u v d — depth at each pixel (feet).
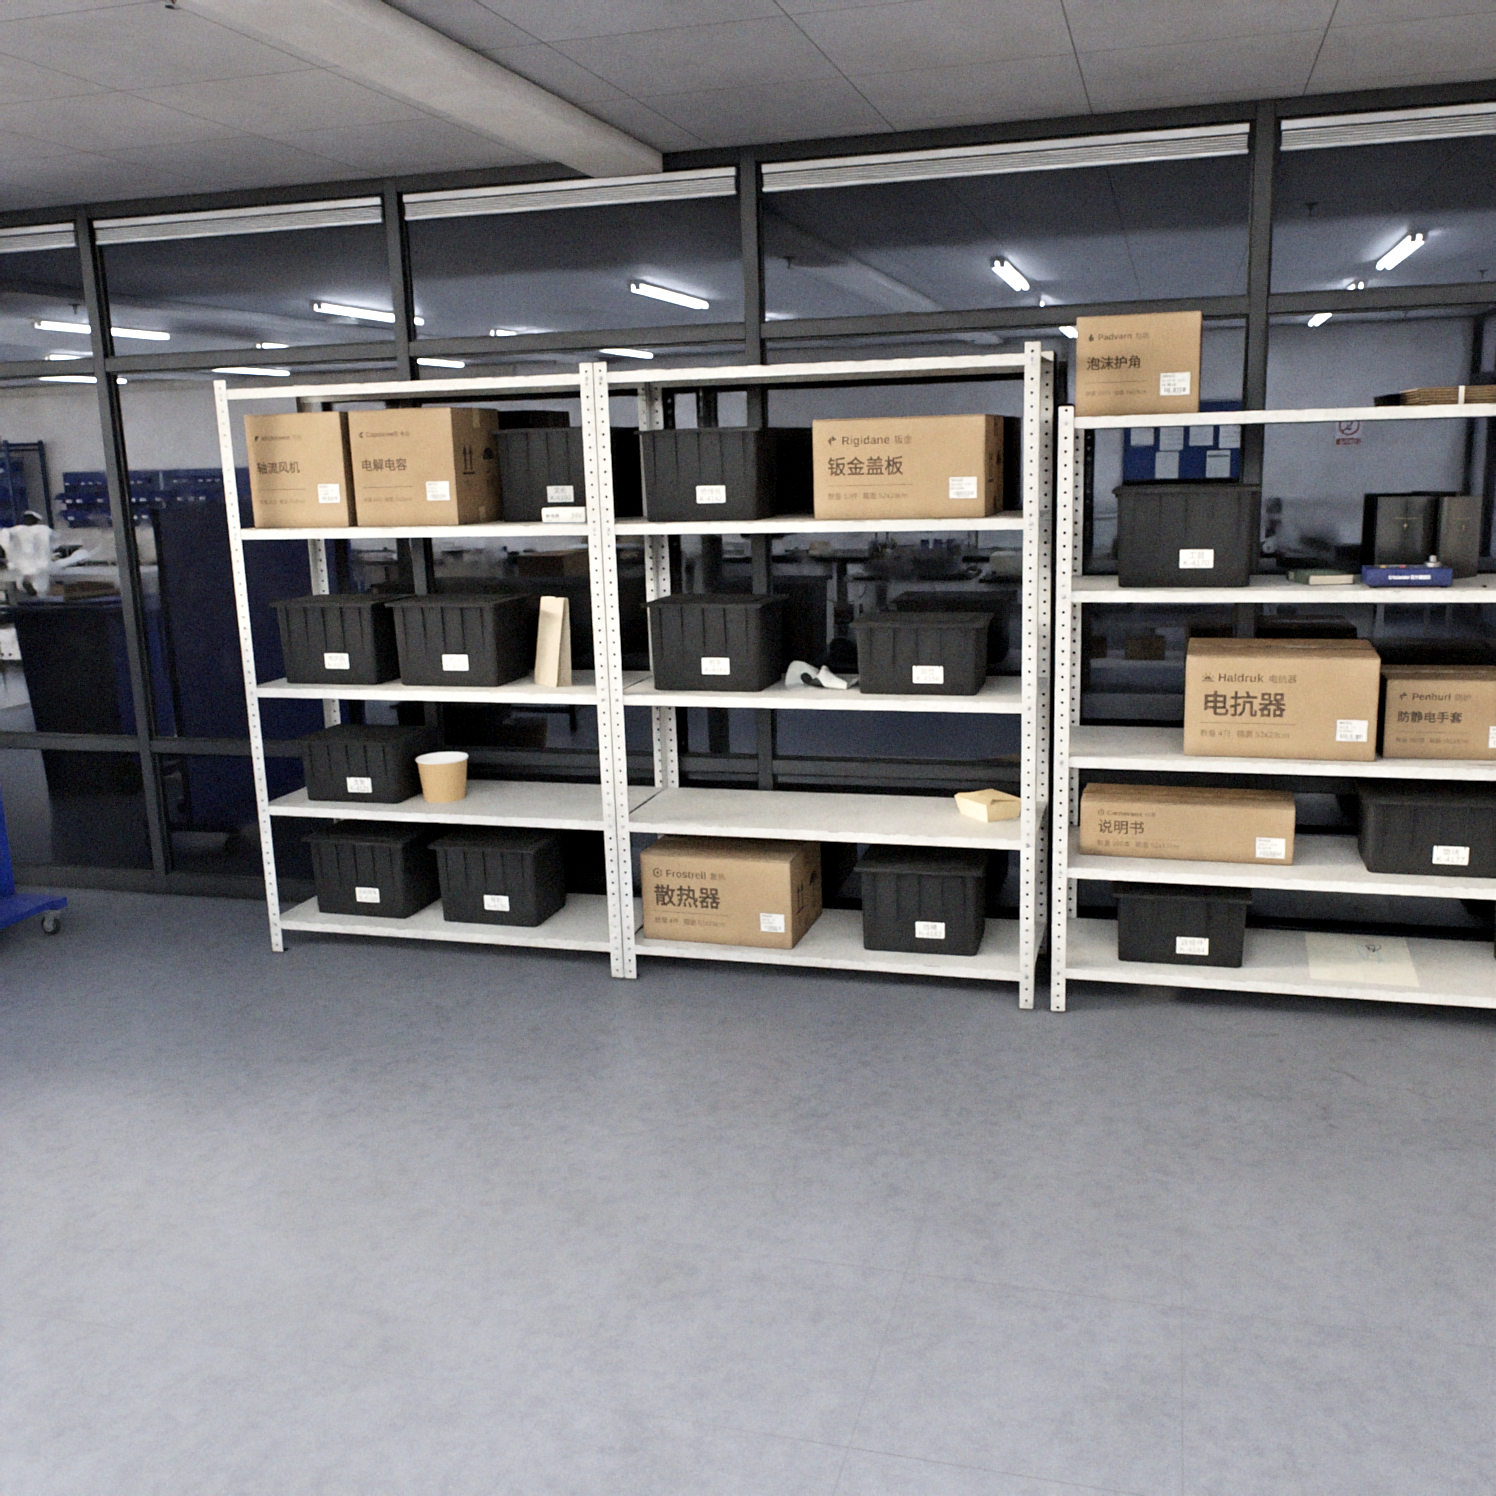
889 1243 10.453
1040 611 15.421
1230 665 13.635
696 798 16.423
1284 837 14.045
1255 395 14.506
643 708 24.288
